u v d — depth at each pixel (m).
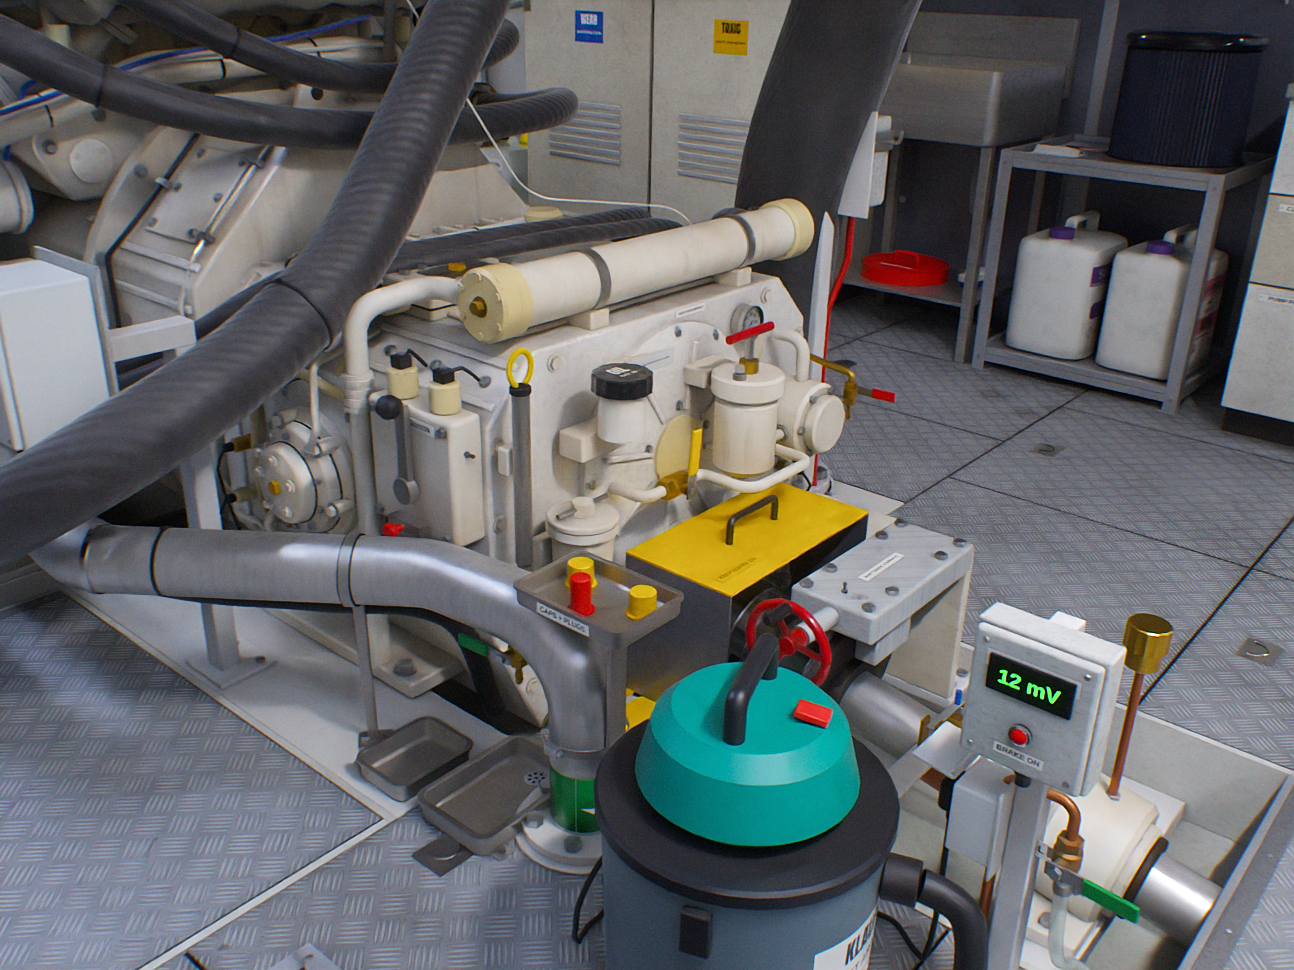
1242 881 1.531
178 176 2.174
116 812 1.601
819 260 2.346
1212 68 2.929
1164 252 3.123
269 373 1.576
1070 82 3.516
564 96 2.397
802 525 1.898
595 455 1.707
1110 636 2.078
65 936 1.399
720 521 1.905
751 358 1.837
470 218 2.408
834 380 3.327
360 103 2.382
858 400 3.178
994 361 3.412
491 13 1.846
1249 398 2.895
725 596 1.692
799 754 1.117
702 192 3.912
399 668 1.867
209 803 1.622
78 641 1.994
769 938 1.110
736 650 1.862
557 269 1.662
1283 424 2.927
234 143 2.135
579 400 1.746
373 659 1.892
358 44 2.325
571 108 2.409
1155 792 1.871
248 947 1.389
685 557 1.788
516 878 1.502
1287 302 2.776
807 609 1.717
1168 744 1.842
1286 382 2.829
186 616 2.076
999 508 2.561
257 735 1.765
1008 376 3.391
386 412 1.587
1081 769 1.096
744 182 2.331
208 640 1.902
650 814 1.177
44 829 1.568
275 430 1.856
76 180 2.183
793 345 2.161
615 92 4.028
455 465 1.603
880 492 2.626
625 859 1.136
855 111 2.193
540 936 1.414
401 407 1.603
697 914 1.094
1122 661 1.079
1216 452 2.886
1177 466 2.799
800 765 1.113
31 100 1.919
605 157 4.143
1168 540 2.434
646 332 1.823
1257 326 2.835
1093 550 2.385
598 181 4.197
